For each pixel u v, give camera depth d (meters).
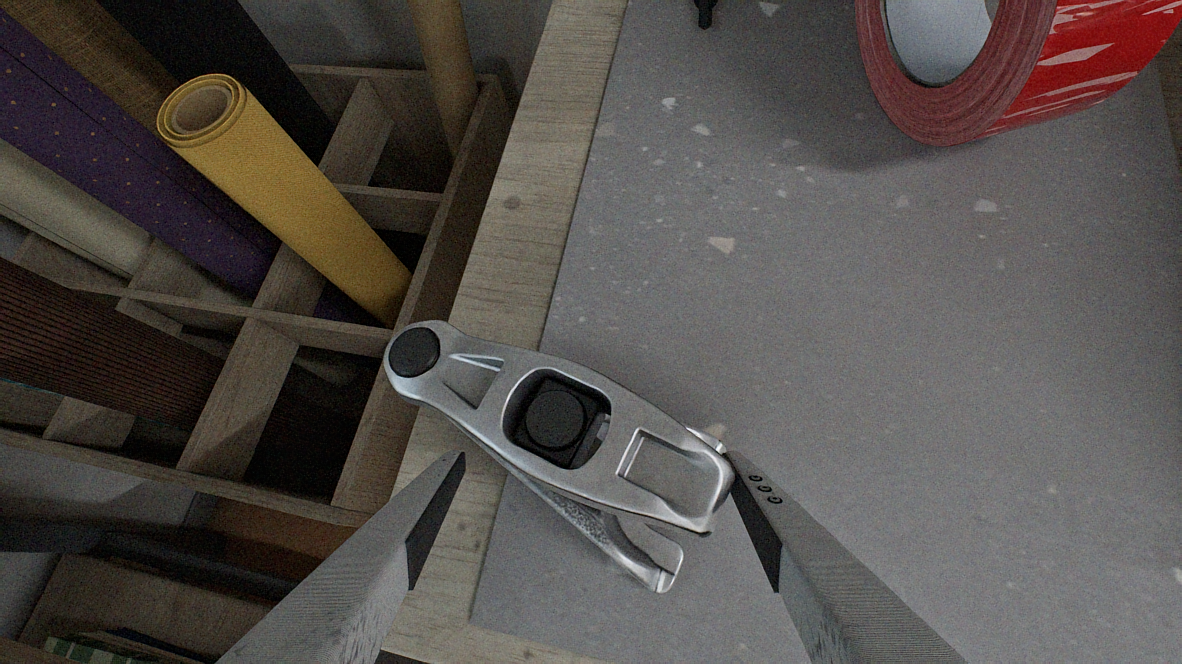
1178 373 0.225
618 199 0.295
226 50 0.612
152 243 0.710
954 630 0.201
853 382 0.241
